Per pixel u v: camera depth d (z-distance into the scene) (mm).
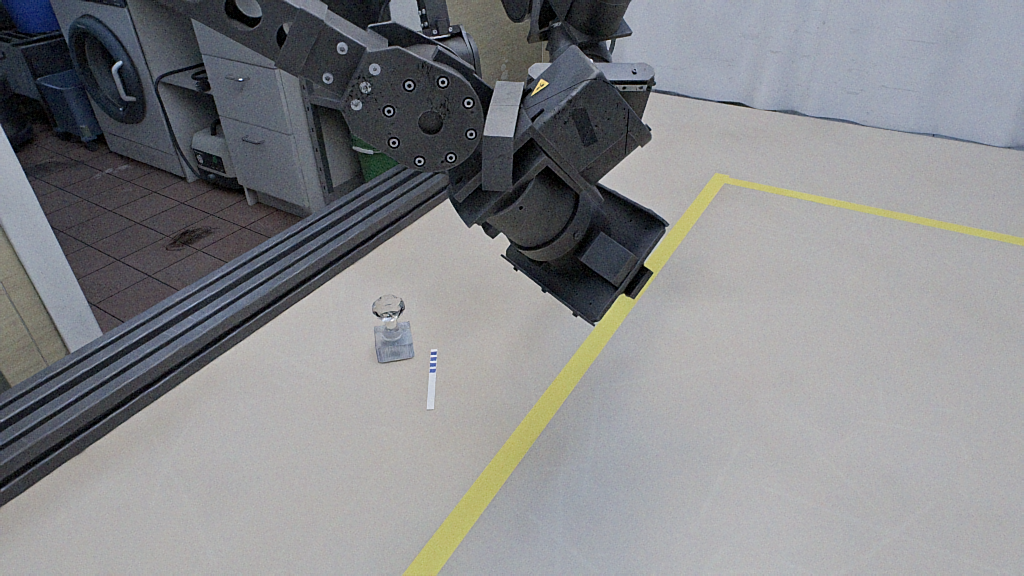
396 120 362
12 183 968
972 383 664
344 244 851
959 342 716
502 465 593
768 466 584
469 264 870
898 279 817
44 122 3581
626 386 673
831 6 1174
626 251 442
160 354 671
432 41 396
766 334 735
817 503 551
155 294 2191
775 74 1270
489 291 818
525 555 519
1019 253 858
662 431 621
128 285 2240
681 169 1094
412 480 582
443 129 369
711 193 1020
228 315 723
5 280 1009
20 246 1002
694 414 638
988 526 529
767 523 537
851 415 632
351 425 638
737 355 708
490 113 394
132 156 3086
